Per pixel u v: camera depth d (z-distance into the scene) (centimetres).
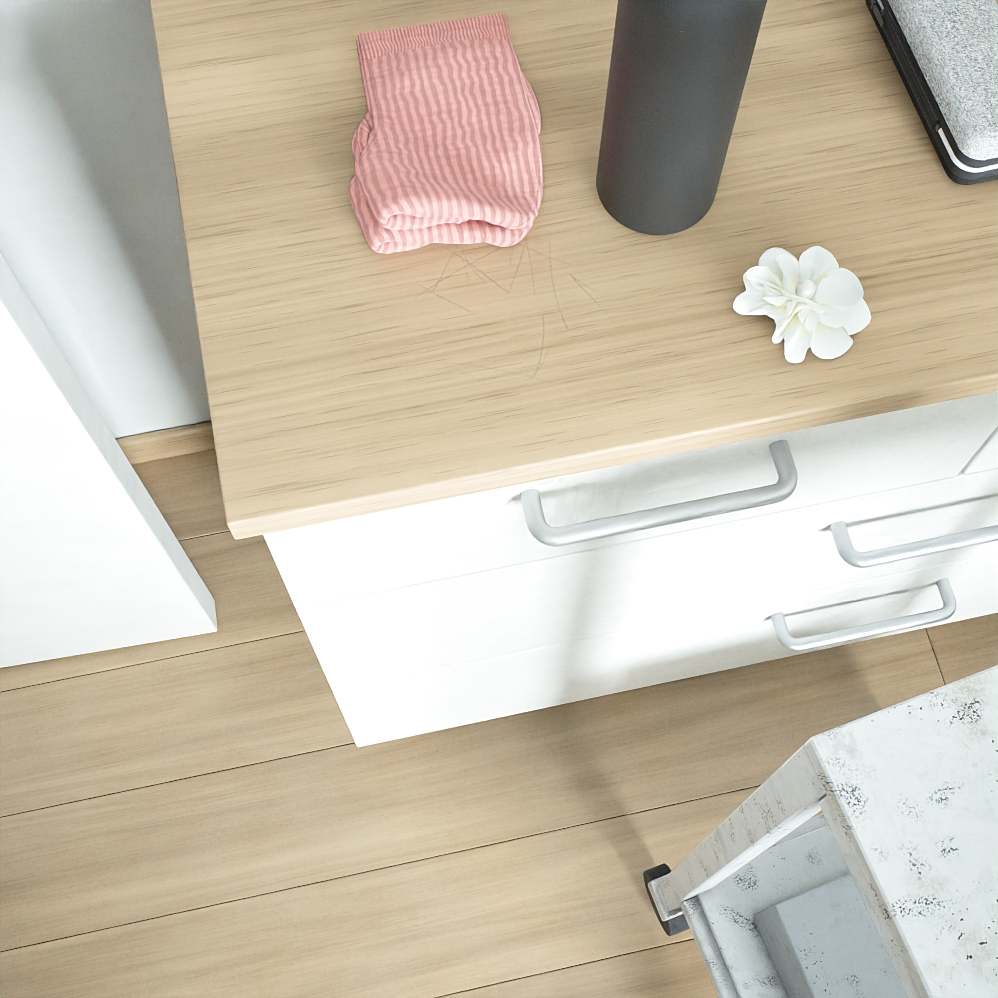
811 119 83.4
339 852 144.1
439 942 140.7
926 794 68.7
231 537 157.8
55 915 141.4
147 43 100.5
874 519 102.3
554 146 82.5
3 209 114.5
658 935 141.1
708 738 149.2
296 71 84.5
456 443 74.8
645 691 151.1
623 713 150.2
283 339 77.2
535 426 75.2
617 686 135.7
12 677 151.2
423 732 136.0
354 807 145.9
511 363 76.7
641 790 146.9
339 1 86.7
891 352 77.2
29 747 148.1
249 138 82.5
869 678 151.9
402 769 147.6
